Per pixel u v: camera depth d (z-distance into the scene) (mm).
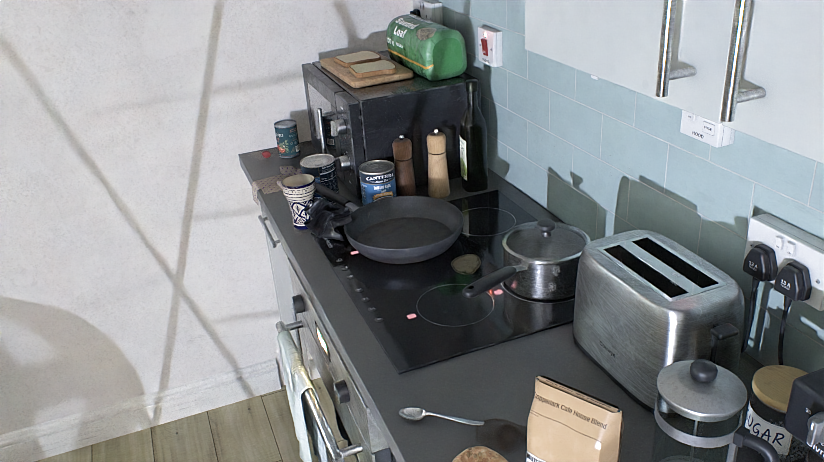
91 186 2145
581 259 1213
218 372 2558
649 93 834
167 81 2107
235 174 2294
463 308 1404
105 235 2218
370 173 1758
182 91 2134
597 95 1471
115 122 2099
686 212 1297
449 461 1060
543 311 1377
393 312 1407
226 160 2265
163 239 2291
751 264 1097
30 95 1990
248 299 2487
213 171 2264
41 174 2081
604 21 883
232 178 2295
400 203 1769
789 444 988
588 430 850
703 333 1045
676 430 872
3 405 2314
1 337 2225
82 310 2286
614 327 1144
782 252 1066
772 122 679
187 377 2520
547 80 1638
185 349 2474
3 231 2104
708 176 1225
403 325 1366
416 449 1085
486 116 1973
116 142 2122
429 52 1827
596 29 901
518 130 1819
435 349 1293
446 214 1722
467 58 2003
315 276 1562
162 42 2060
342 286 1518
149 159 2177
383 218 1757
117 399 2454
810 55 625
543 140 1714
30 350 2275
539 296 1404
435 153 1823
